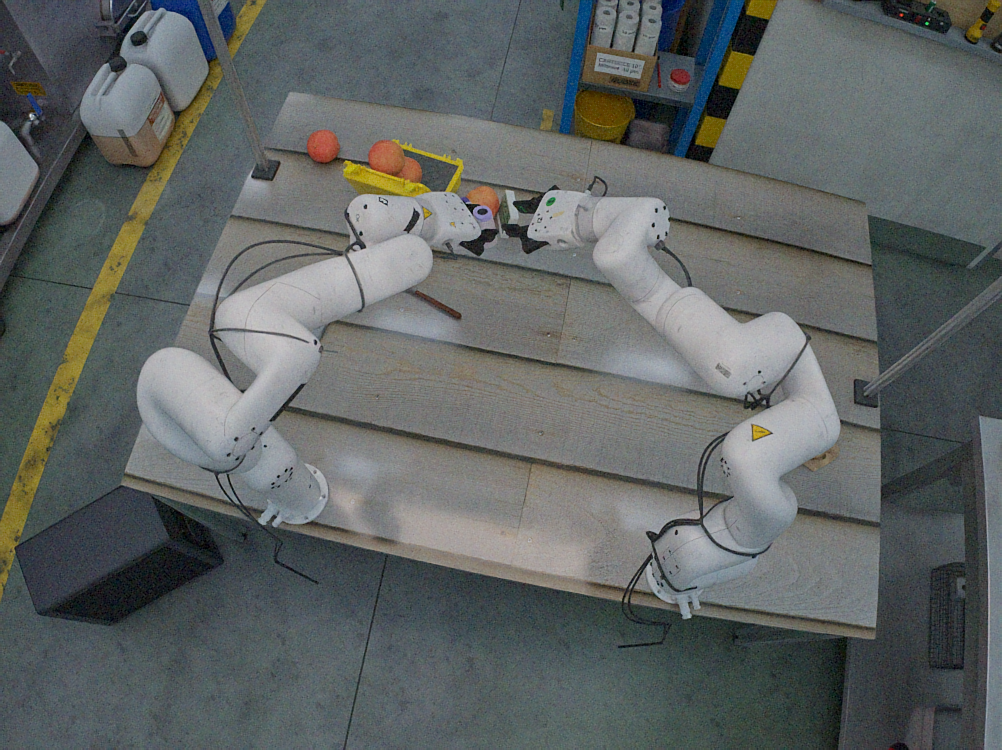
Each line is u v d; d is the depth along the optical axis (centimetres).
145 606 189.0
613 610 194.7
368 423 141.2
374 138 172.1
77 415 214.4
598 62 203.3
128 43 238.2
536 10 298.4
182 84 258.2
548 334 150.4
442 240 111.1
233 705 180.6
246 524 202.1
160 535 158.8
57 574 153.5
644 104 251.5
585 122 231.7
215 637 188.2
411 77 278.0
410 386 144.7
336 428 140.6
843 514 135.1
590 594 128.3
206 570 193.0
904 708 161.3
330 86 275.4
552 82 278.6
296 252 157.6
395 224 101.7
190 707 179.6
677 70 209.0
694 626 192.9
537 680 186.3
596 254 98.7
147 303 232.0
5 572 191.9
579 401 144.2
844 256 161.6
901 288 242.6
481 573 129.5
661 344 150.1
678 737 179.9
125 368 221.8
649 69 201.6
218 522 177.3
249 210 162.4
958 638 168.7
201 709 179.6
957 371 228.9
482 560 130.6
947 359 230.8
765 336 80.8
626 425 142.3
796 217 165.8
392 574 197.6
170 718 177.9
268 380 77.8
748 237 162.6
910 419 220.8
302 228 160.4
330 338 148.8
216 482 135.2
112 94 224.5
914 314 238.1
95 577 153.9
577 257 158.7
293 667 185.8
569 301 153.9
